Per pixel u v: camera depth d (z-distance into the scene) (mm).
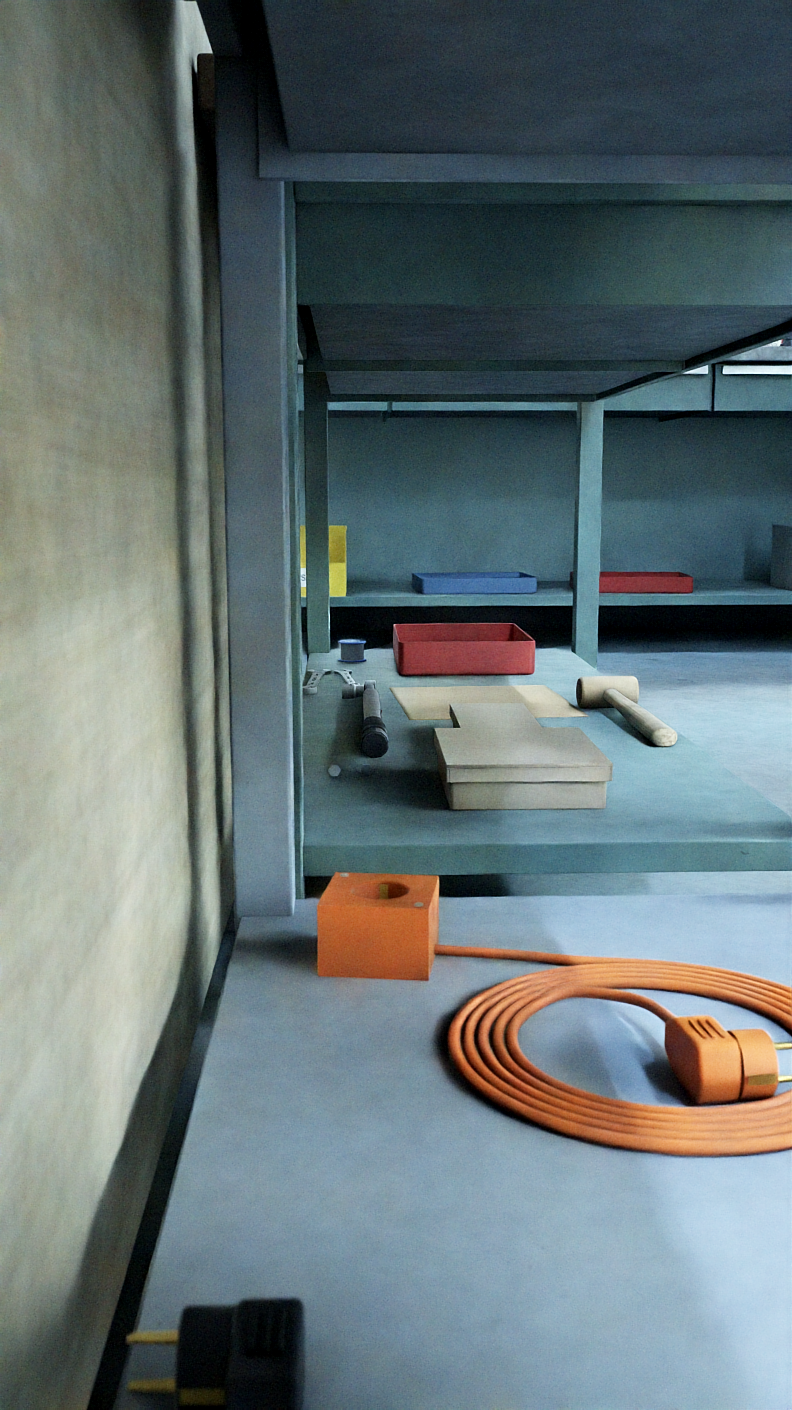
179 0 965
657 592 3961
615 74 709
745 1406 461
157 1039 822
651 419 4439
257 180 896
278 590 945
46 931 530
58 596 556
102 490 655
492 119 796
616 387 2281
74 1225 578
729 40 655
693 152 875
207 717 1115
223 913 1237
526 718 1608
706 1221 577
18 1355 481
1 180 470
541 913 994
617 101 759
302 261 1135
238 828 975
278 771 969
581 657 2573
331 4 606
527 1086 692
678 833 1223
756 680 3392
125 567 719
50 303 545
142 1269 843
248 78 884
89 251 627
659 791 1391
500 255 1140
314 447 2484
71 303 586
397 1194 600
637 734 1710
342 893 883
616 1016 801
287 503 951
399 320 1365
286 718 962
